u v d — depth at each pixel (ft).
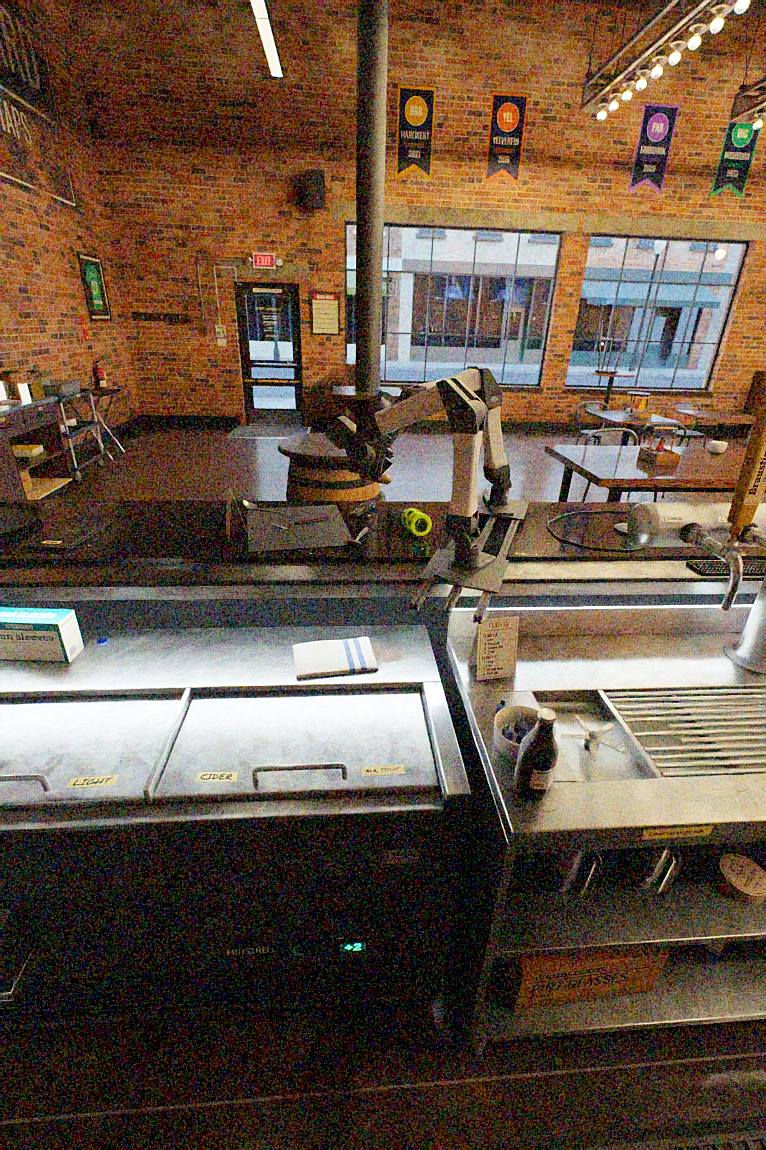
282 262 25.407
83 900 3.454
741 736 3.544
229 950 3.810
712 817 2.934
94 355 22.870
